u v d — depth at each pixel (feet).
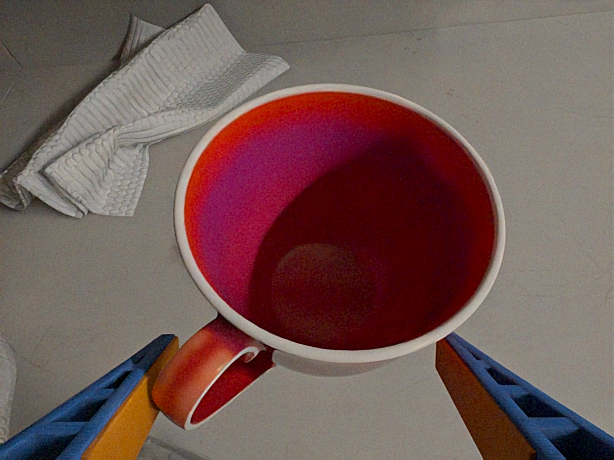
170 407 0.307
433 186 0.456
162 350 0.366
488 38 2.345
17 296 1.813
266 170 0.494
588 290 1.527
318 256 0.582
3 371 1.636
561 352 1.426
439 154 0.433
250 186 0.491
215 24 2.363
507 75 2.170
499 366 0.328
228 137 0.419
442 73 2.238
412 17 2.409
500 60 2.237
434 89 2.180
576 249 1.617
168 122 2.006
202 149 0.392
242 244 0.521
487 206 0.381
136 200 2.013
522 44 2.283
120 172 2.090
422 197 0.479
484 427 0.293
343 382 1.460
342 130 0.476
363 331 0.527
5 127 2.446
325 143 0.492
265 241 0.556
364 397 1.426
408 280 0.520
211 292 0.319
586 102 2.007
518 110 2.032
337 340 0.522
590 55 2.174
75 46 2.609
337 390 1.448
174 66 2.303
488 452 0.287
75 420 0.280
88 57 2.671
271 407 1.445
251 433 1.409
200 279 0.324
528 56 2.227
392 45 2.415
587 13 2.356
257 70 2.299
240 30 2.498
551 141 1.908
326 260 0.580
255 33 2.511
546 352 1.432
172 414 0.309
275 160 0.490
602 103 1.991
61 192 1.845
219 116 2.206
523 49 2.261
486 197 0.384
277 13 2.407
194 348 0.312
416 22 2.433
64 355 1.640
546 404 0.276
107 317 1.706
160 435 1.440
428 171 0.454
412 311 0.485
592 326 1.458
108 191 2.042
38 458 0.253
